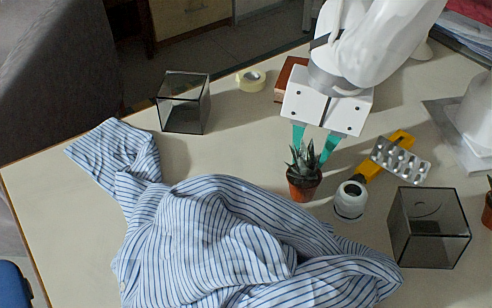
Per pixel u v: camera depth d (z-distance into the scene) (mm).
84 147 760
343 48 503
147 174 695
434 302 564
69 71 1147
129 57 2286
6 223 1040
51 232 644
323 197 685
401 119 810
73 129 1180
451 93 862
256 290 471
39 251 622
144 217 604
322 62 557
